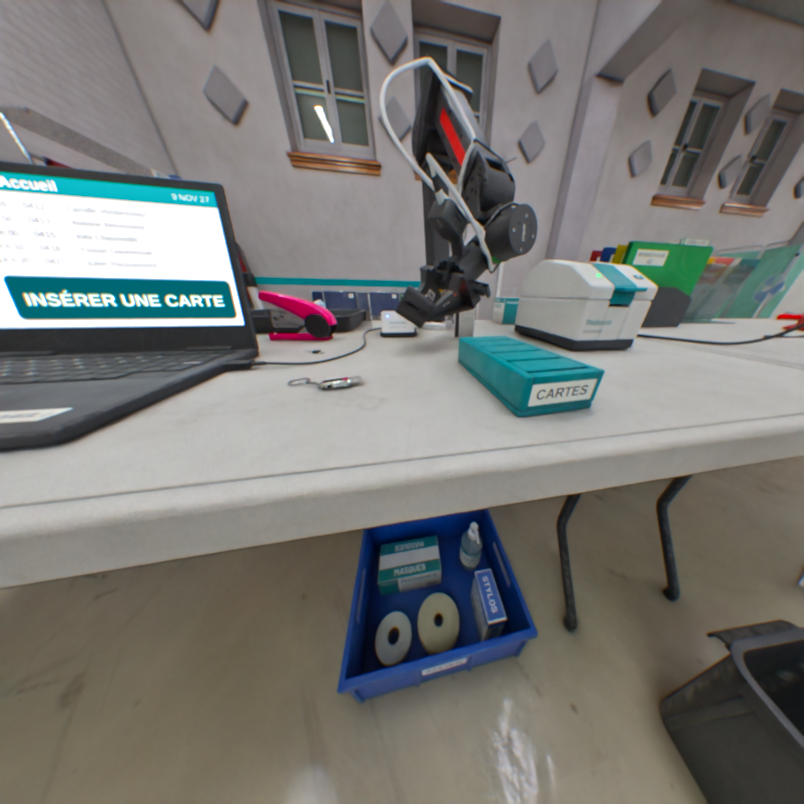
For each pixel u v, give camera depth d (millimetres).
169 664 499
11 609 581
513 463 123
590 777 388
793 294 1800
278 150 2433
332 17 2245
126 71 1986
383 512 119
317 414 163
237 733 422
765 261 3519
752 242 4020
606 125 2686
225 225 271
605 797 373
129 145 1970
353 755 404
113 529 92
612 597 622
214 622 564
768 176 3707
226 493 101
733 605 609
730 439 152
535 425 154
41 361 232
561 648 530
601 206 3285
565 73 2558
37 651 514
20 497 95
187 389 202
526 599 615
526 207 292
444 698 462
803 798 264
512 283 3580
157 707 447
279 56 2291
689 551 738
